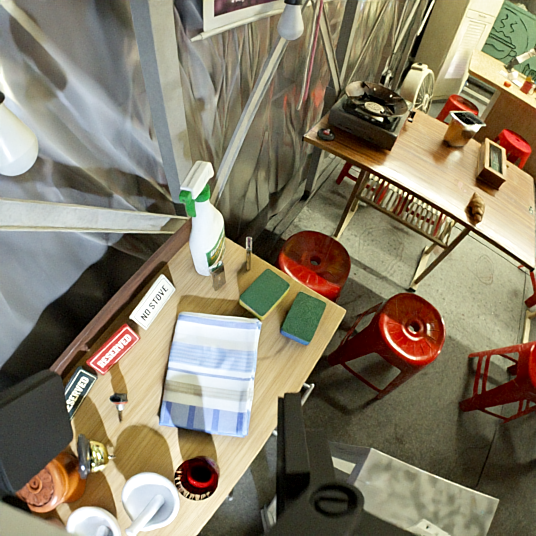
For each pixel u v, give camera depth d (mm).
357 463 567
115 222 554
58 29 493
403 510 474
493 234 961
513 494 1031
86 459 394
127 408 508
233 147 769
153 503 395
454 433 1235
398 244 1820
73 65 585
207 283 660
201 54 936
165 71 457
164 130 563
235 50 1068
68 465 410
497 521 963
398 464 529
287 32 565
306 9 1916
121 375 540
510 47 2430
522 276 1765
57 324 1005
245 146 1599
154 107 524
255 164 1831
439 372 1407
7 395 70
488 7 1903
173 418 495
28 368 1257
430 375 1398
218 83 1111
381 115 1054
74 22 514
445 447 1199
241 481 1110
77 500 400
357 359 1434
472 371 1410
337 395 1337
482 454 1168
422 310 1095
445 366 1424
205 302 637
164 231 723
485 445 1192
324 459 66
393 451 1198
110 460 452
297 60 3112
